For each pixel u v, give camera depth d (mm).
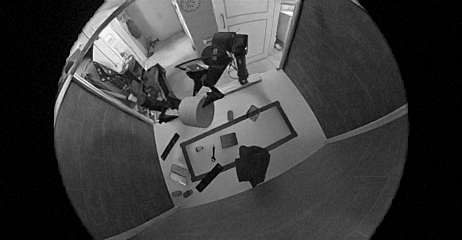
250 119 821
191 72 278
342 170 245
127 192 368
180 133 851
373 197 61
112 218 186
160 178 712
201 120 419
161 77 618
